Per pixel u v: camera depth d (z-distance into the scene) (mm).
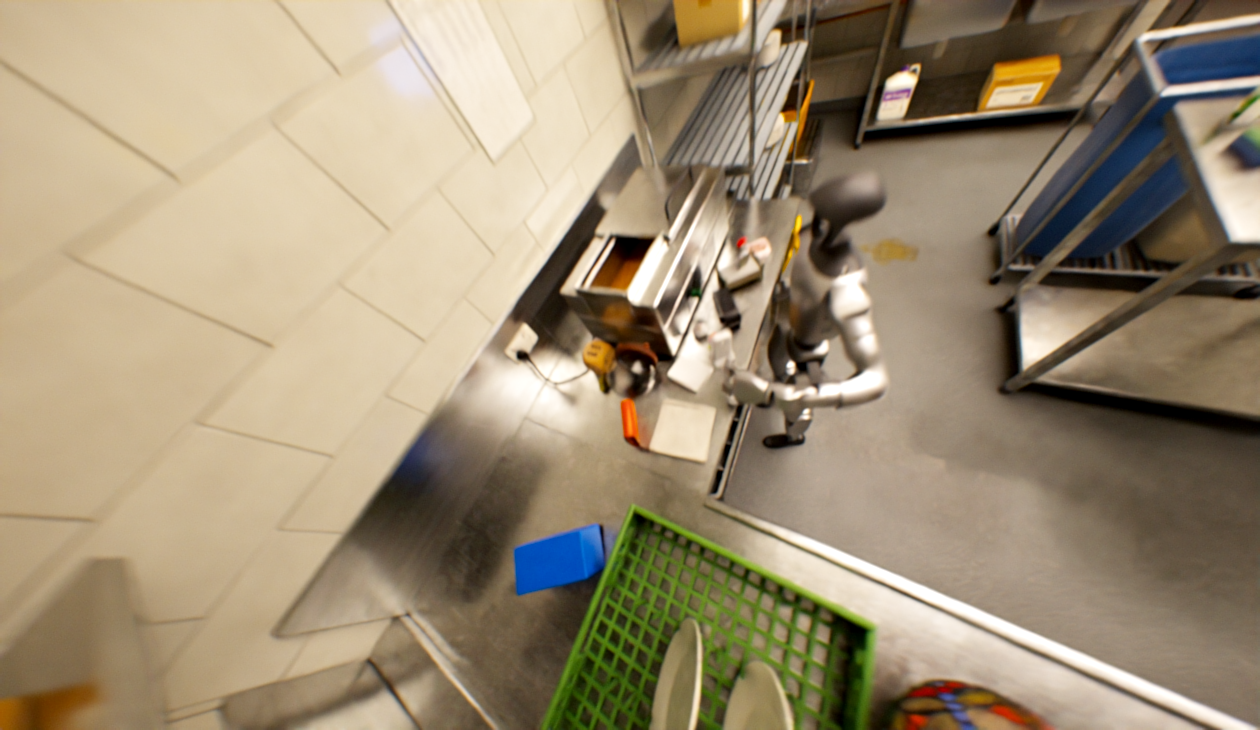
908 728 405
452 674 738
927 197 2144
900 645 566
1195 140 869
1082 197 1340
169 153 424
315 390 607
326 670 727
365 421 692
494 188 833
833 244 700
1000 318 1621
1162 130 1113
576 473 926
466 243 800
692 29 1097
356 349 650
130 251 415
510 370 989
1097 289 1554
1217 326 1216
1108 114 1258
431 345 780
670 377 976
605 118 1146
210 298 478
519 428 1073
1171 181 1199
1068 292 1433
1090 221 1193
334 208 575
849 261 725
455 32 676
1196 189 829
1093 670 482
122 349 425
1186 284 854
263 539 589
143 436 454
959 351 1601
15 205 351
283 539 615
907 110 2402
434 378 804
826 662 583
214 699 580
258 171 491
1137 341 1267
